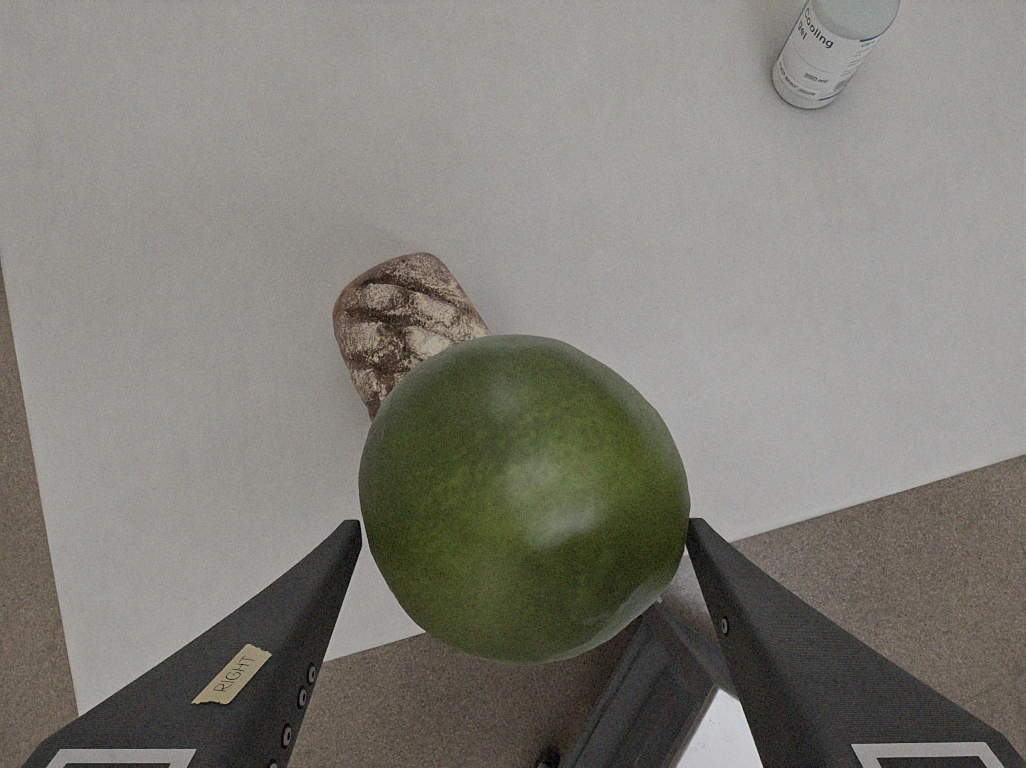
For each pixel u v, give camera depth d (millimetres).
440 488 125
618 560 127
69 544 492
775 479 481
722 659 1011
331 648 474
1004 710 1188
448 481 125
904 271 500
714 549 139
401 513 129
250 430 500
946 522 1239
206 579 485
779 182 514
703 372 494
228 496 493
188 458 498
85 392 508
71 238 527
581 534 123
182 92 543
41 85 548
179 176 532
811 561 1237
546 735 1209
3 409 1335
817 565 1236
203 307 515
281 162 531
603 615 131
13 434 1327
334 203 524
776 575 1236
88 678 477
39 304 520
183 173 532
